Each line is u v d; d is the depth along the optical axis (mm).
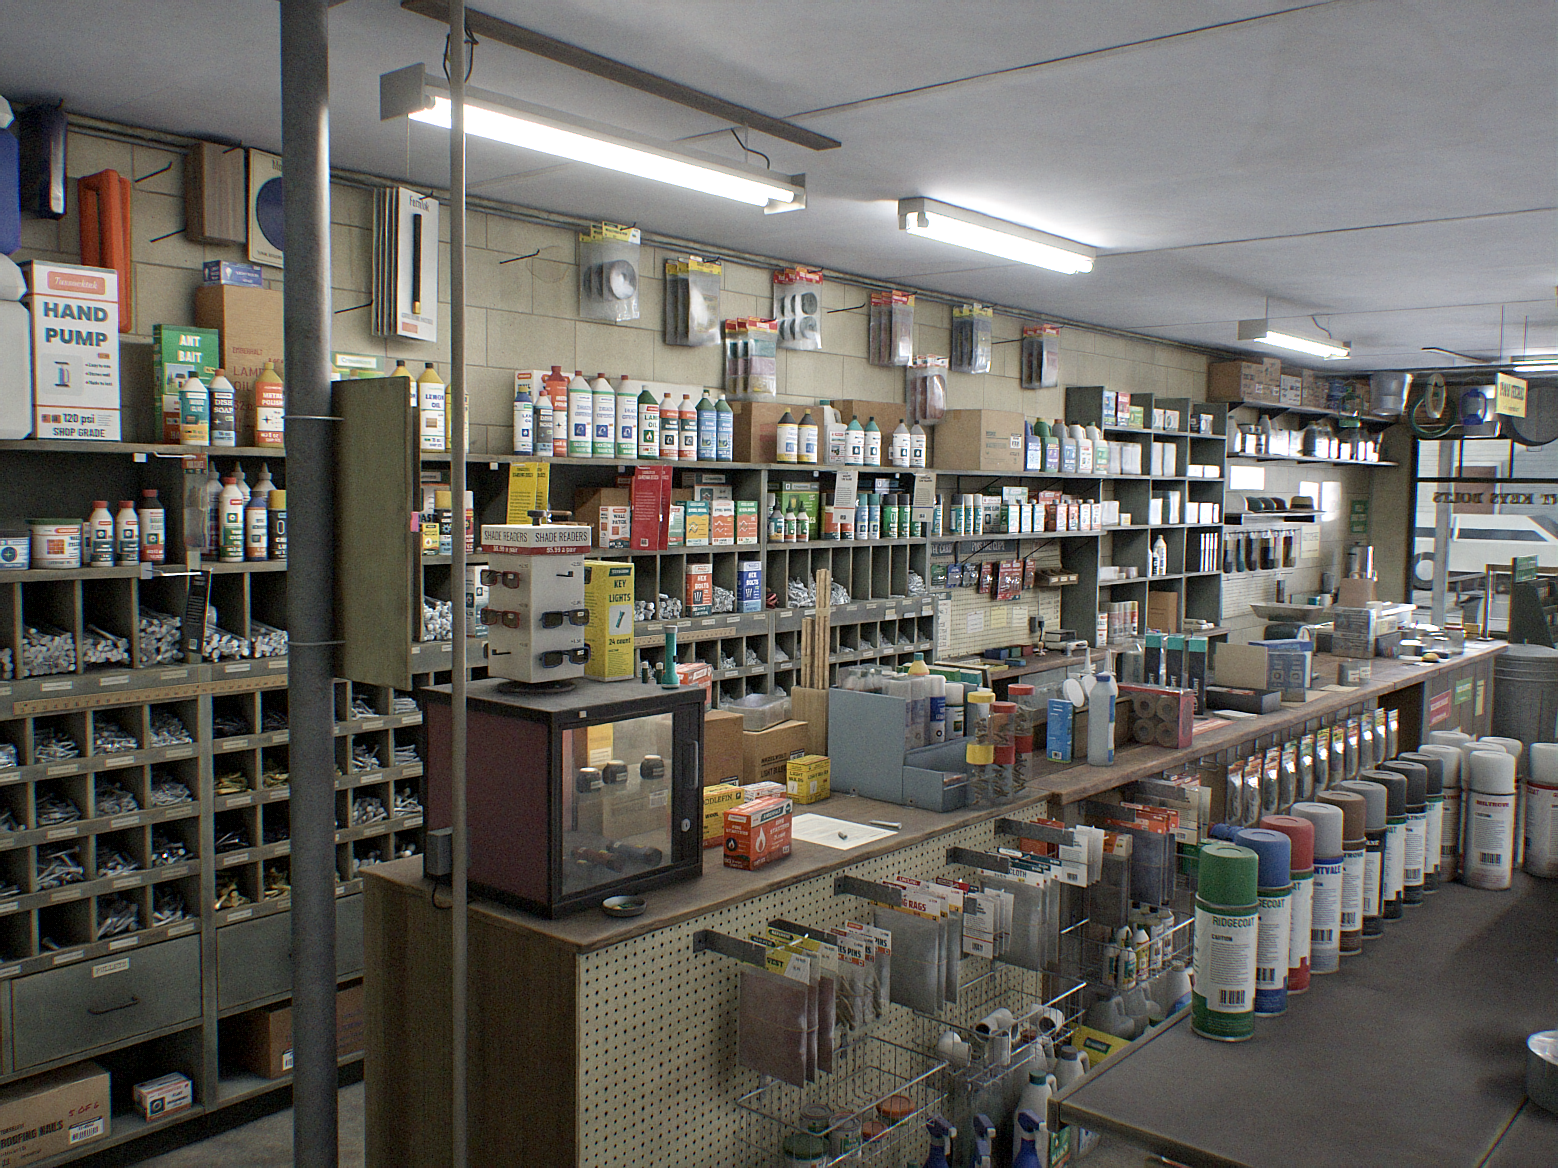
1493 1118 1318
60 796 3585
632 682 3141
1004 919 3447
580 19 2882
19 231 3619
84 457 3722
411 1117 3041
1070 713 4425
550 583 2957
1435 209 4689
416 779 4310
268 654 3860
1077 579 7941
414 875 3074
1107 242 5408
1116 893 4076
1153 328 8285
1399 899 1916
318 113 2735
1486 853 2073
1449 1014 1580
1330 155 3956
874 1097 3434
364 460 2768
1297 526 10920
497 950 2812
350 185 4311
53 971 3429
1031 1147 3430
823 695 4099
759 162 4144
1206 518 9013
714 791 3376
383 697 4156
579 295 5101
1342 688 6198
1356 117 3551
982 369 7009
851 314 6361
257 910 3839
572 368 5095
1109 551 8472
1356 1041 1498
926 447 6890
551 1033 2712
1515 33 2885
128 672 3530
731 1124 3019
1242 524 9394
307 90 2719
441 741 2994
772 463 5700
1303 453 10750
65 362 3407
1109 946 4070
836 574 5978
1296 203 4623
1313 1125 1298
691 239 5475
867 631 6062
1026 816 3938
